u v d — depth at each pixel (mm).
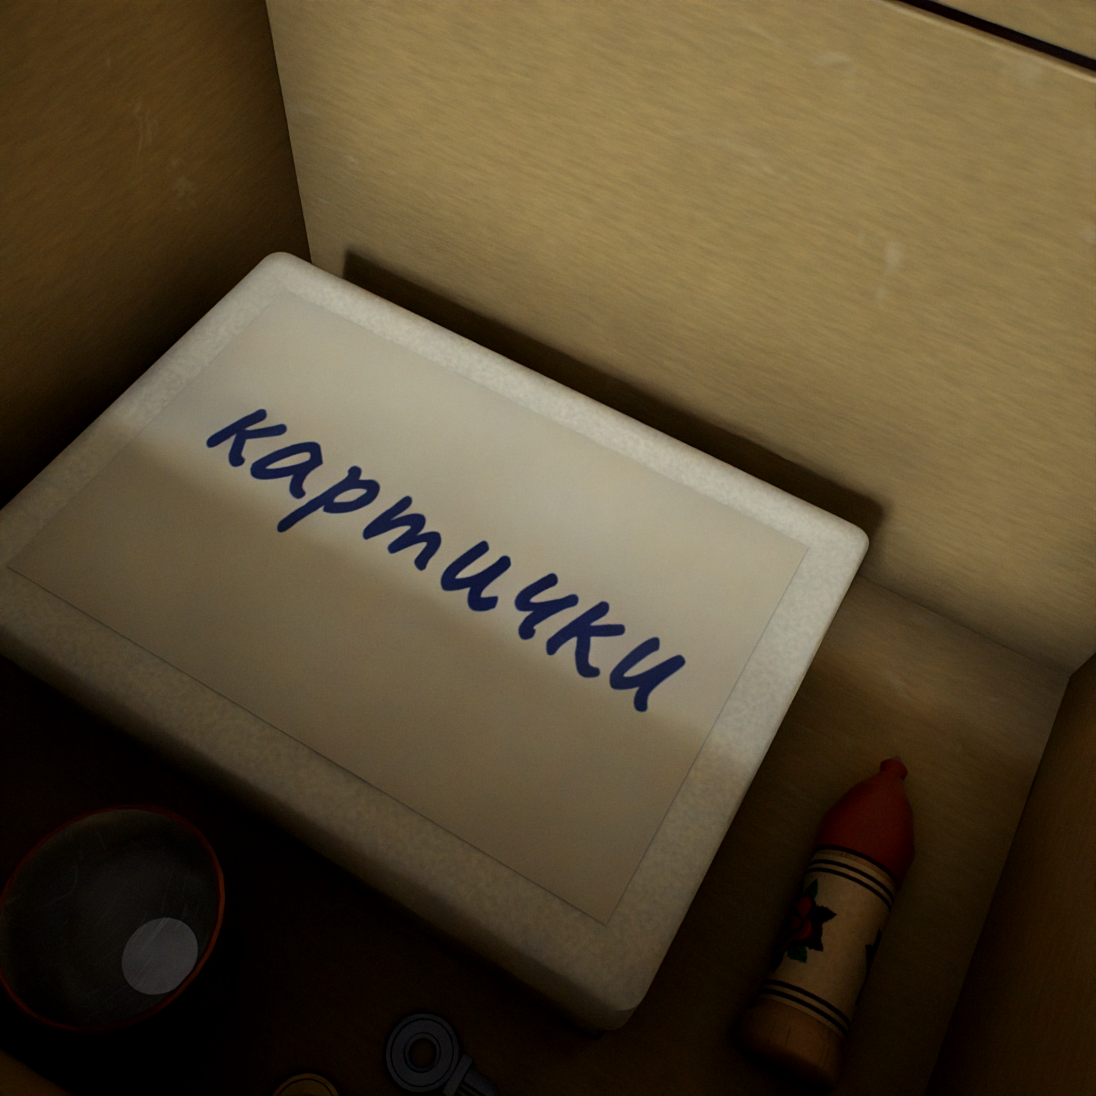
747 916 368
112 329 382
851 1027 352
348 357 381
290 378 375
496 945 292
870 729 406
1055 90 263
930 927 370
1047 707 415
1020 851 373
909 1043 350
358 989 349
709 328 381
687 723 316
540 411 374
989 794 396
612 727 314
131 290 381
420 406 371
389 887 308
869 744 403
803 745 402
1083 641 403
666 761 310
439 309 452
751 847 381
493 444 365
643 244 368
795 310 355
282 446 360
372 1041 342
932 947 366
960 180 293
